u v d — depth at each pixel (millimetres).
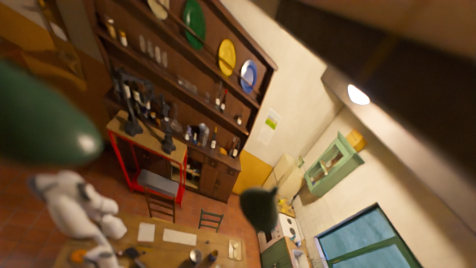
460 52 351
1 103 290
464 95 345
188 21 1347
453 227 1113
